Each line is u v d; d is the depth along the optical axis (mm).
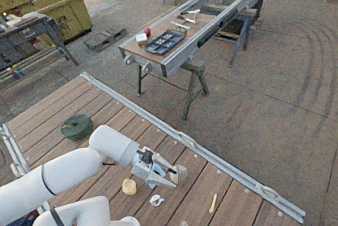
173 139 902
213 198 692
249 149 1408
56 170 317
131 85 2183
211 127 1599
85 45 3035
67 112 1160
